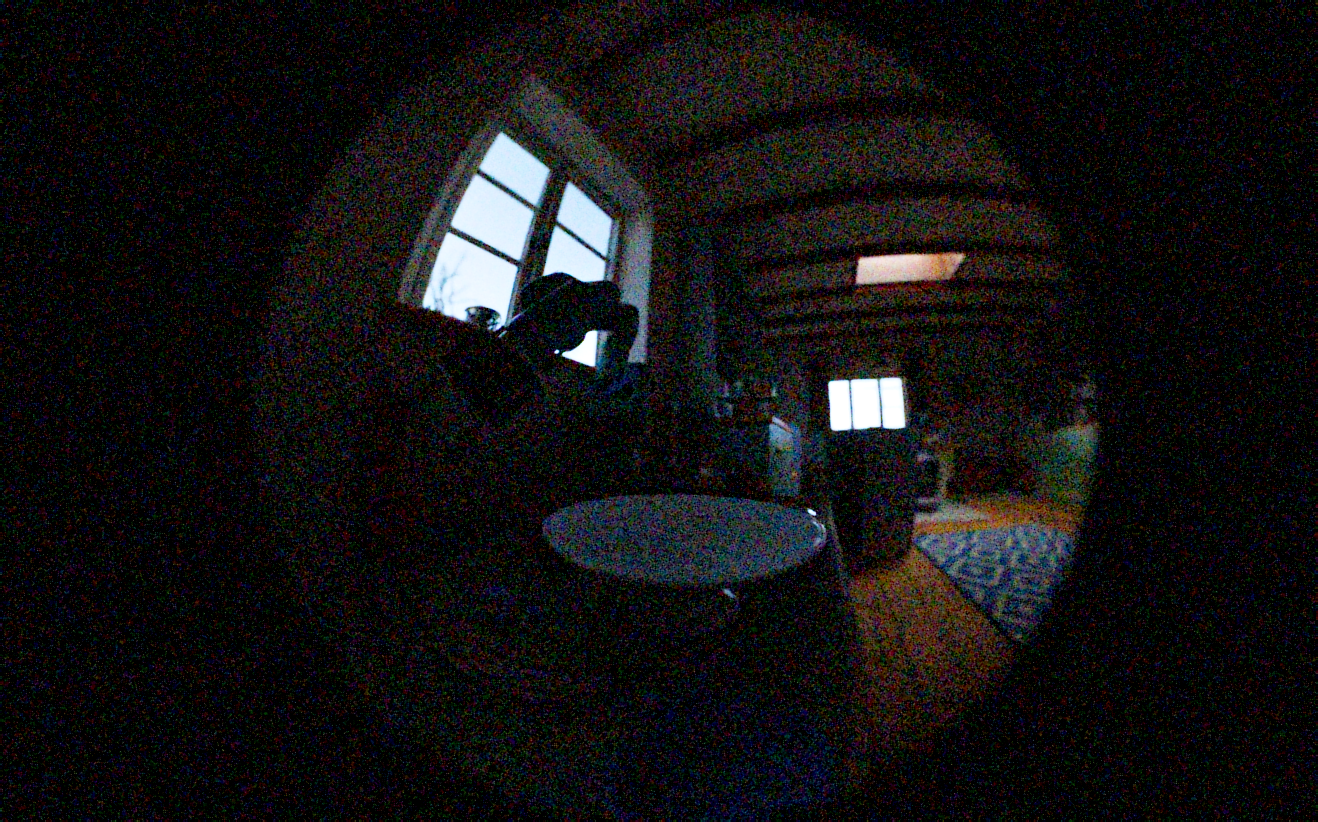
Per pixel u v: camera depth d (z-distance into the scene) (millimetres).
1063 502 1102
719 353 1476
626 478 832
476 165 607
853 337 3620
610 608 273
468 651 146
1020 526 1112
